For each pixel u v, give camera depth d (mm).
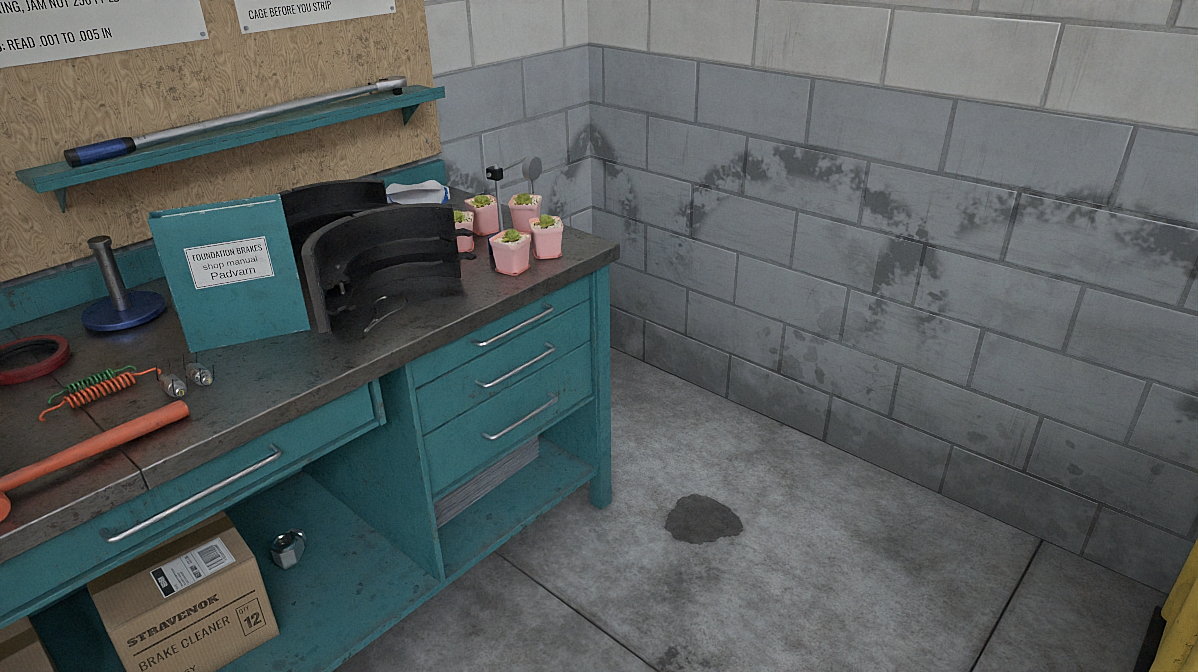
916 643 2010
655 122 2697
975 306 2183
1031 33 1842
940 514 2416
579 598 2154
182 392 1435
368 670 1966
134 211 1809
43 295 1718
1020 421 2222
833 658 1975
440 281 1856
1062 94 1847
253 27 1873
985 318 2177
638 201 2890
